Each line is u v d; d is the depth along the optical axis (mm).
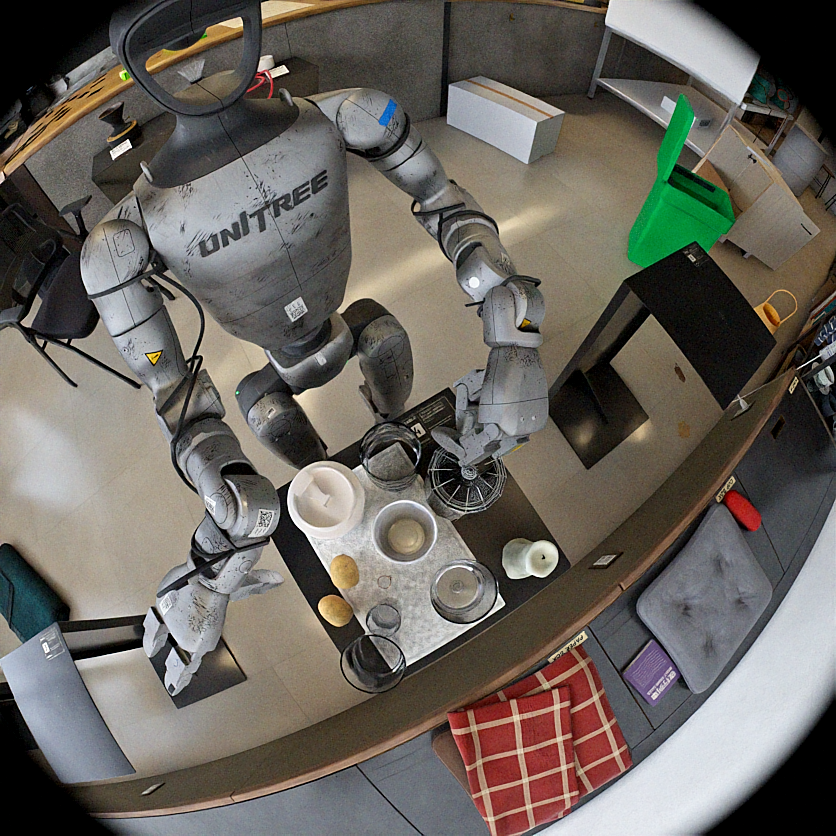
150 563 1203
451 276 1575
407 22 1314
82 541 1217
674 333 687
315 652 1120
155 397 356
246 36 177
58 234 1046
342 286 497
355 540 568
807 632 503
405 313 1516
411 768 627
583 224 1700
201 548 319
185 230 280
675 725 615
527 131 1673
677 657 652
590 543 1223
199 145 247
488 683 701
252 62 193
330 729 909
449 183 437
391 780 616
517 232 1667
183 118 223
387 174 399
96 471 1317
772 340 690
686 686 651
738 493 771
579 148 1959
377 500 587
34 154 836
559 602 952
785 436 854
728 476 830
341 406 1394
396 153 365
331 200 353
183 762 932
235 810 560
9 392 1462
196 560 339
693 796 366
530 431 385
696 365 663
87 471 1316
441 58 1621
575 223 1701
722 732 481
